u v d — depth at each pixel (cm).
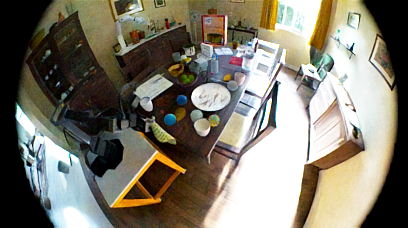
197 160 123.2
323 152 73.3
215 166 117.9
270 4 144.6
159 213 84.3
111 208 76.5
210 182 107.2
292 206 75.2
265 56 258.6
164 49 216.0
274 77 93.0
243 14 204.3
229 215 83.0
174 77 94.7
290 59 222.6
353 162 38.1
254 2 166.7
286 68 236.5
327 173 73.6
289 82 201.1
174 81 91.0
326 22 94.0
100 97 133.6
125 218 72.7
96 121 25.9
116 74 180.6
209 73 94.8
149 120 44.8
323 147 76.7
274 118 45.7
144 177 109.8
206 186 104.6
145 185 103.8
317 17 100.8
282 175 101.6
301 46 180.9
